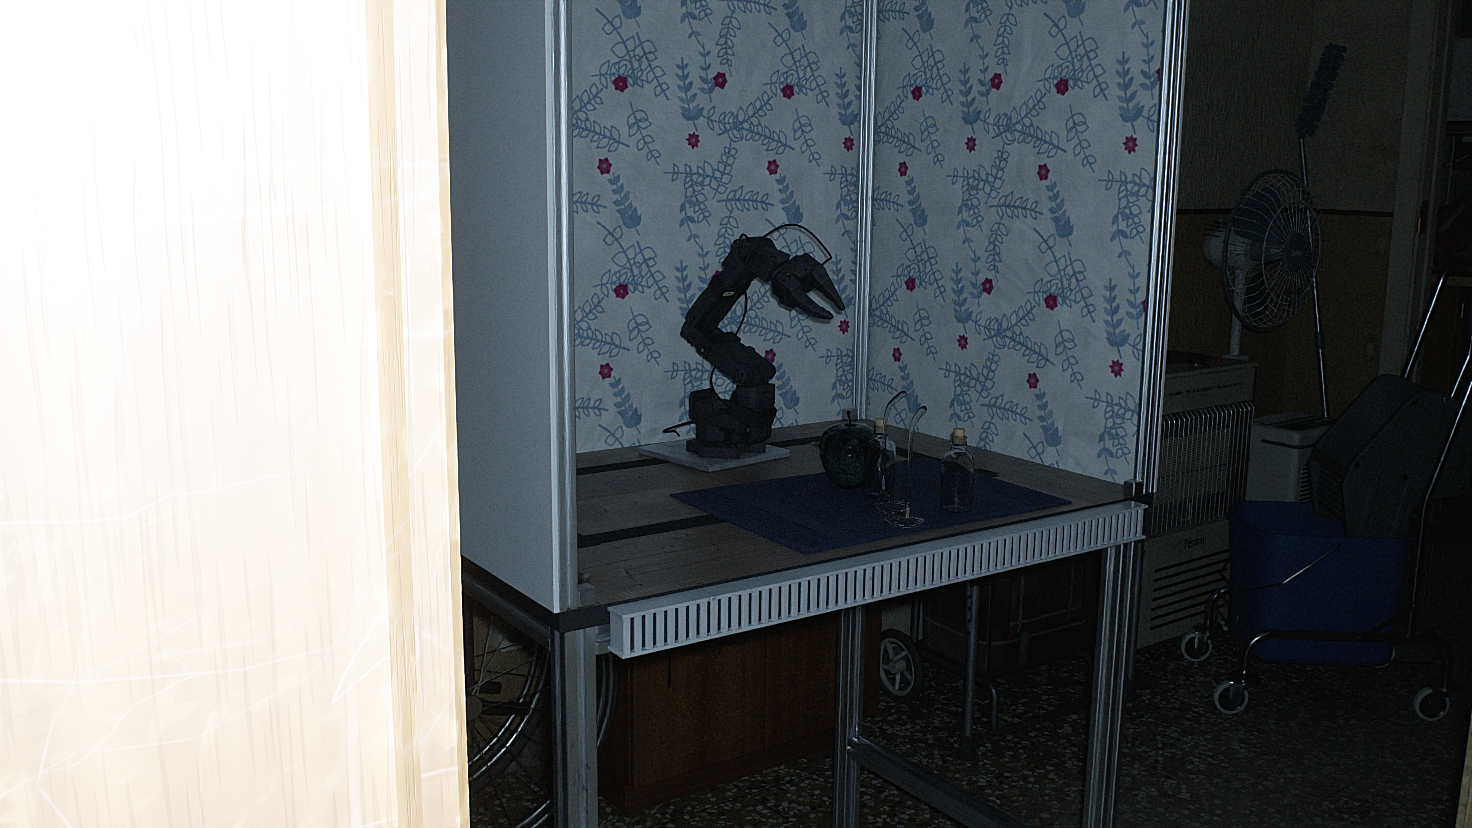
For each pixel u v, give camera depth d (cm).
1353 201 377.9
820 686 260.5
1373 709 292.9
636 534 151.2
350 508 11.3
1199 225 364.3
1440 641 283.1
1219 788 255.4
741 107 198.8
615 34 185.0
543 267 119.2
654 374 197.8
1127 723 285.3
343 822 11.7
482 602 143.1
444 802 13.6
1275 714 290.2
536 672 260.6
